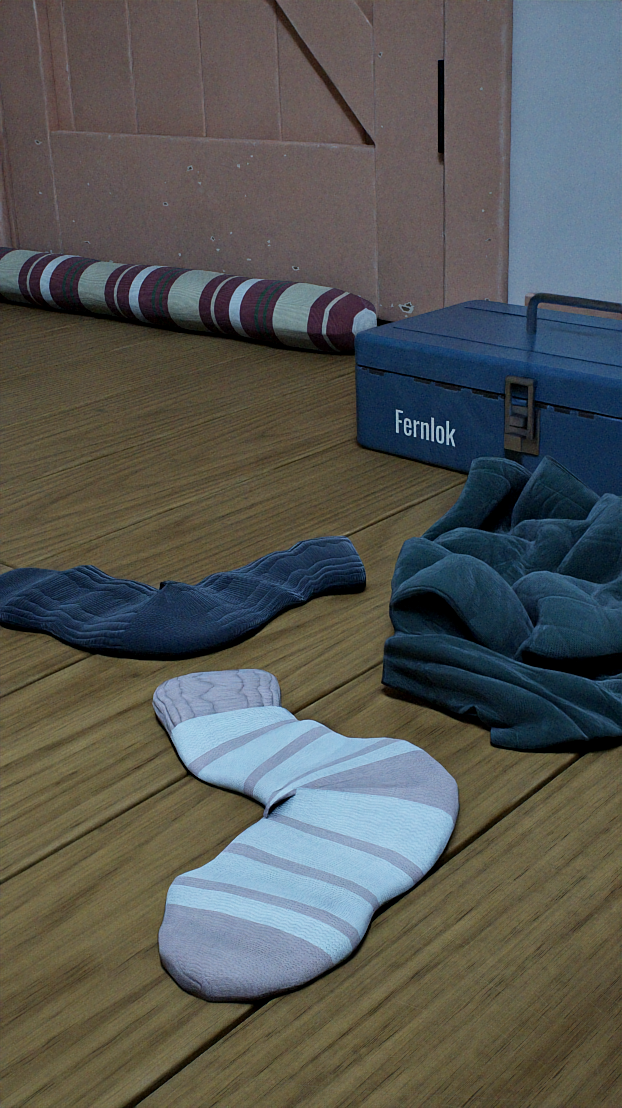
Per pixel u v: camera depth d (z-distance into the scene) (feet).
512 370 3.466
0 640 2.839
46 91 6.141
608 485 3.363
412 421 3.764
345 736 2.416
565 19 4.335
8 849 2.133
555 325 3.814
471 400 3.592
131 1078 1.666
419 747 2.371
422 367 3.679
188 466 3.859
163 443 4.070
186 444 4.052
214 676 2.504
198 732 2.359
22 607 2.876
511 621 2.445
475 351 3.574
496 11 4.425
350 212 5.174
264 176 5.408
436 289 5.016
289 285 5.041
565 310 4.631
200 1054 1.721
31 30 6.058
